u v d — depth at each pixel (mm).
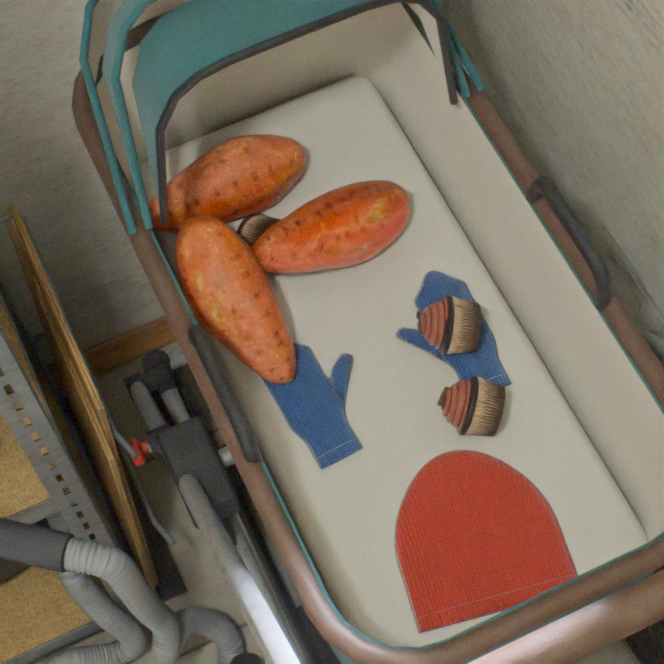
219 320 1490
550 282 1485
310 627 1945
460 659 1242
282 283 1618
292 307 1603
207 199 1593
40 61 1658
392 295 1604
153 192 1681
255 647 2061
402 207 1594
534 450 1512
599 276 1365
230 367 1573
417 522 1470
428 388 1550
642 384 1365
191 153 1704
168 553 2127
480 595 1432
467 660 1318
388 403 1544
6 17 1578
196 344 1344
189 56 1307
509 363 1560
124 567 1557
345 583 1454
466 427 1479
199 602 2095
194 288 1488
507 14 1706
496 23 1751
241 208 1618
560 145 1717
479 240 1639
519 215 1495
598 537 1465
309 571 1282
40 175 1830
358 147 1698
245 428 1304
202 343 1341
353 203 1556
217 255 1480
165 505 2167
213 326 1501
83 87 1537
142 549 1899
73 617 1990
